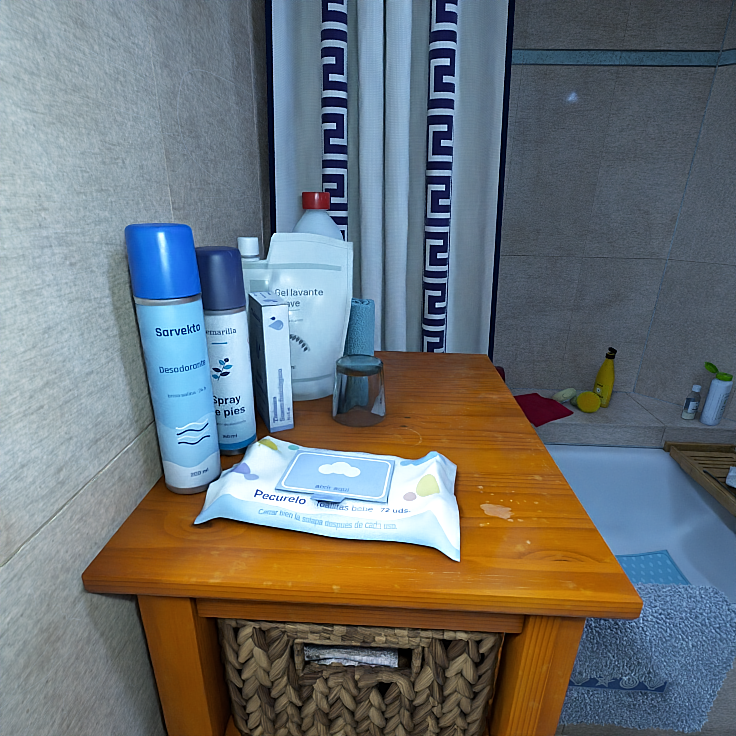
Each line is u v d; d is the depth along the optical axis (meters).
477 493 0.380
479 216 0.735
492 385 0.602
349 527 0.320
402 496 0.340
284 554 0.311
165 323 0.316
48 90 0.256
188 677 0.353
